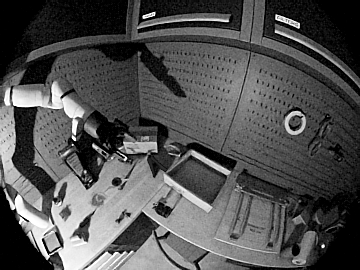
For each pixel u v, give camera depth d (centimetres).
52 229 20.3
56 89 20.8
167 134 92.8
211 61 50.3
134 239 57.6
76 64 39.1
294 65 28.6
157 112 87.1
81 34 23.9
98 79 55.0
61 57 29.8
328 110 26.4
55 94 21.6
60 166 45.6
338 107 21.6
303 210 35.3
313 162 39.1
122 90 73.9
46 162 36.4
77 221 32.2
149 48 63.3
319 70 15.4
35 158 29.3
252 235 36.0
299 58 18.2
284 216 40.3
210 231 41.4
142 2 30.6
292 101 37.6
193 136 79.4
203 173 67.8
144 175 64.7
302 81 30.9
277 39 19.5
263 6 15.6
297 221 33.9
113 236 33.4
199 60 53.0
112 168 64.6
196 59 53.5
